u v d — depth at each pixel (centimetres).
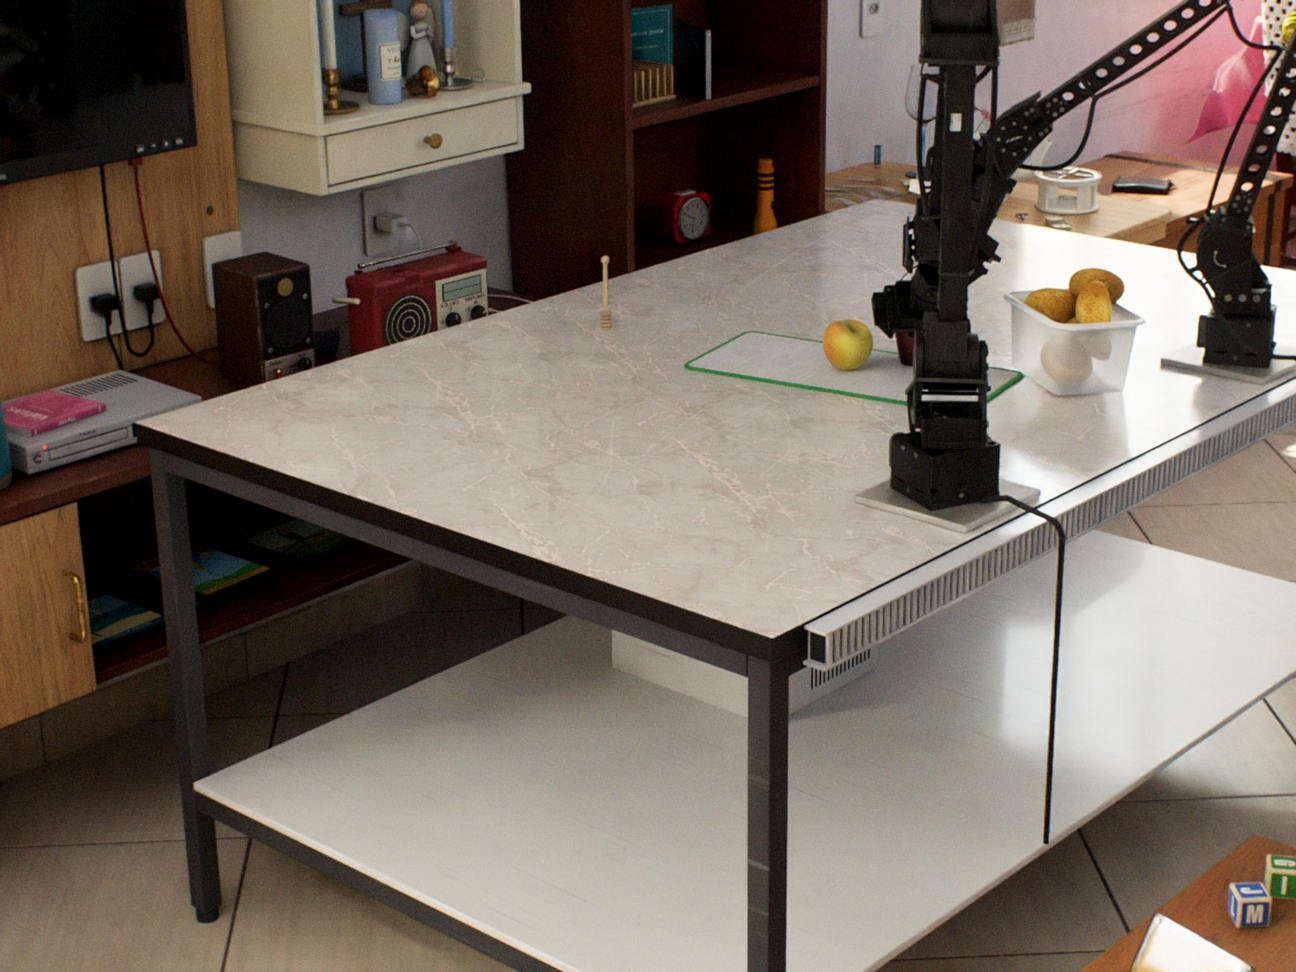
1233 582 376.9
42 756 369.6
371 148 365.7
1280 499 476.8
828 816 303.4
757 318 341.1
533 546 255.8
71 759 371.5
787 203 450.0
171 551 302.9
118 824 350.8
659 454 284.3
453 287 367.3
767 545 255.2
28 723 366.0
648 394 307.2
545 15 402.7
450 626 420.0
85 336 353.4
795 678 331.0
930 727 327.9
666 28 429.6
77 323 352.8
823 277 362.7
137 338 362.1
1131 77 304.5
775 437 289.9
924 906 281.6
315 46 352.6
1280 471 492.7
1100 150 582.5
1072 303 307.3
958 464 261.8
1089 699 336.0
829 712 332.9
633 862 292.6
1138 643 354.5
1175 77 603.4
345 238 395.3
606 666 348.8
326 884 333.0
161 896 330.4
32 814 354.2
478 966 311.8
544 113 409.4
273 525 377.8
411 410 301.9
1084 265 367.6
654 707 335.1
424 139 373.8
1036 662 348.3
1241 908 235.8
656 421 296.4
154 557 361.4
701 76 414.9
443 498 270.6
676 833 299.5
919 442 268.0
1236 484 485.5
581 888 286.6
